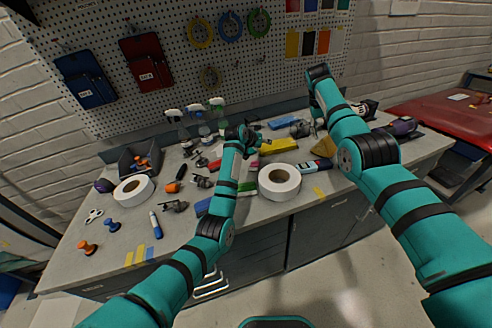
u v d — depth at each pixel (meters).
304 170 0.617
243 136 0.486
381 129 0.645
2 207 0.668
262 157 0.761
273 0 0.717
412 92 1.393
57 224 1.123
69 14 0.542
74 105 0.731
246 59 0.846
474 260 0.127
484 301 0.104
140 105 0.828
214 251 0.345
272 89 0.990
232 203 0.432
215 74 0.847
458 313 0.115
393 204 0.214
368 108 0.842
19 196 0.905
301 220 0.616
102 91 0.693
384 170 0.252
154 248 0.482
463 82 1.546
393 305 0.864
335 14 0.822
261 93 0.985
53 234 0.987
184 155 0.849
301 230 0.678
